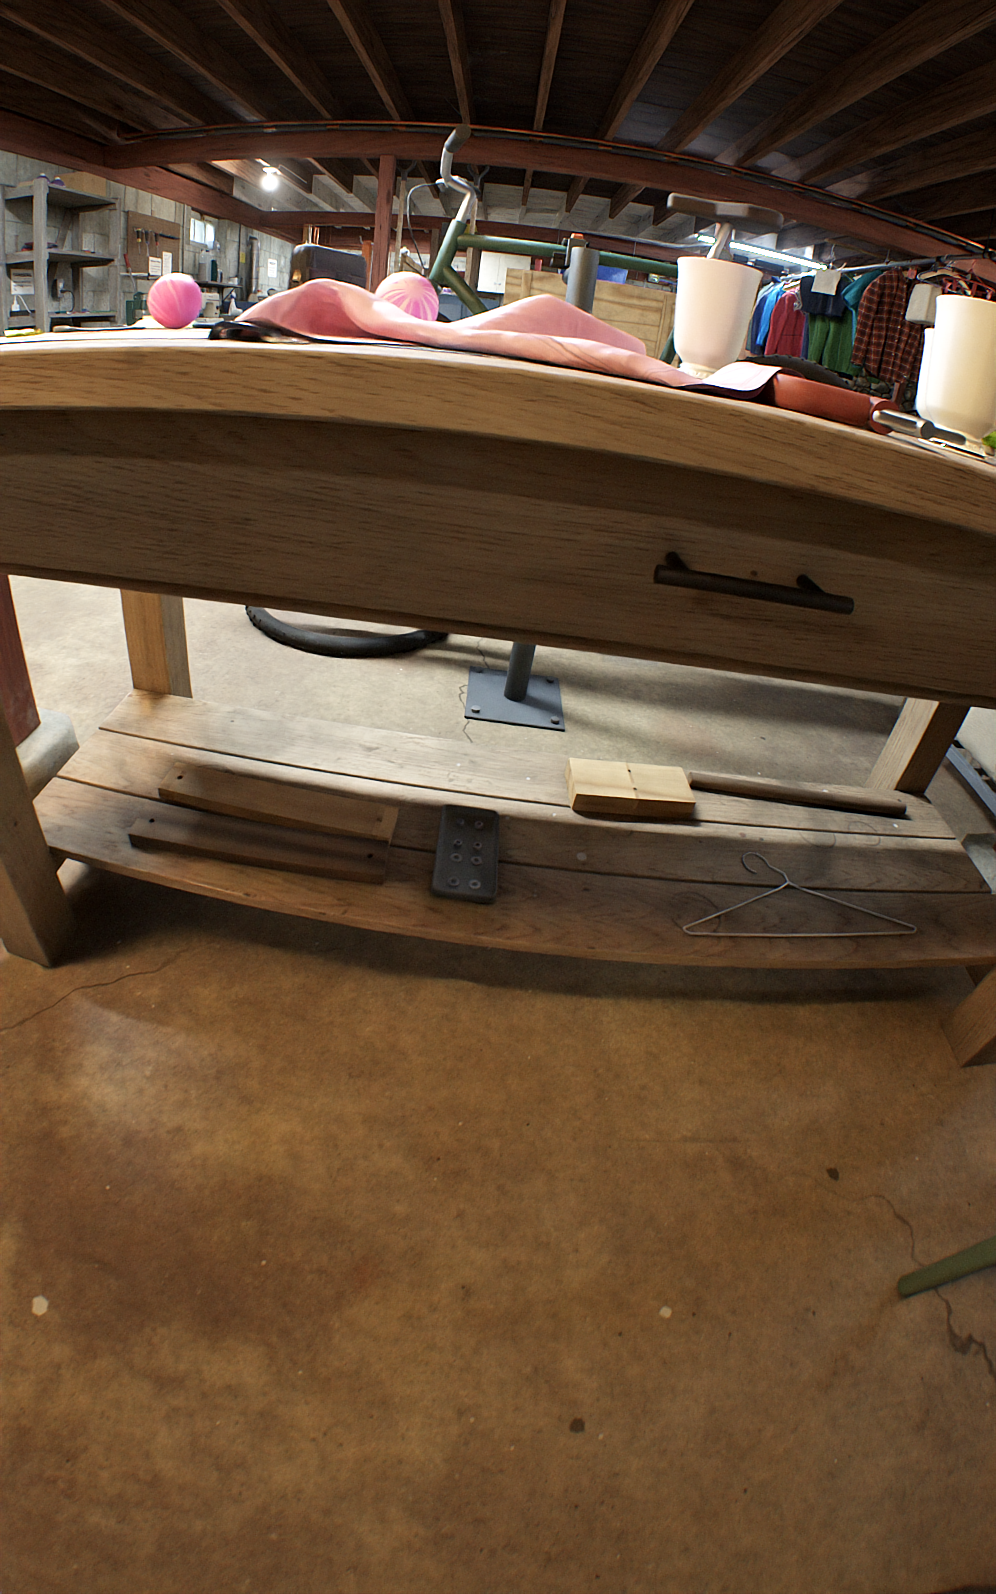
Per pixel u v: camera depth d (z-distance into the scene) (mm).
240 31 2182
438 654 1741
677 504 392
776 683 1754
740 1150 623
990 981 677
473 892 796
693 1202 569
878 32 1396
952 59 1361
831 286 3972
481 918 761
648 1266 505
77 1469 277
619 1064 746
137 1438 317
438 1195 586
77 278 3482
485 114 3218
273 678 1559
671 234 5649
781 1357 392
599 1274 502
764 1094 691
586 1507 286
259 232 6286
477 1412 375
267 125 3162
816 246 4710
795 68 1858
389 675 1621
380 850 829
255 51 2413
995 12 888
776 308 4982
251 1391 378
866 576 392
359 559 441
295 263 607
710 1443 326
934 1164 558
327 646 1670
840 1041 752
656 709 1577
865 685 449
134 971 812
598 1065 745
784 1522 241
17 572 507
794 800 992
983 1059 666
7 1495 237
